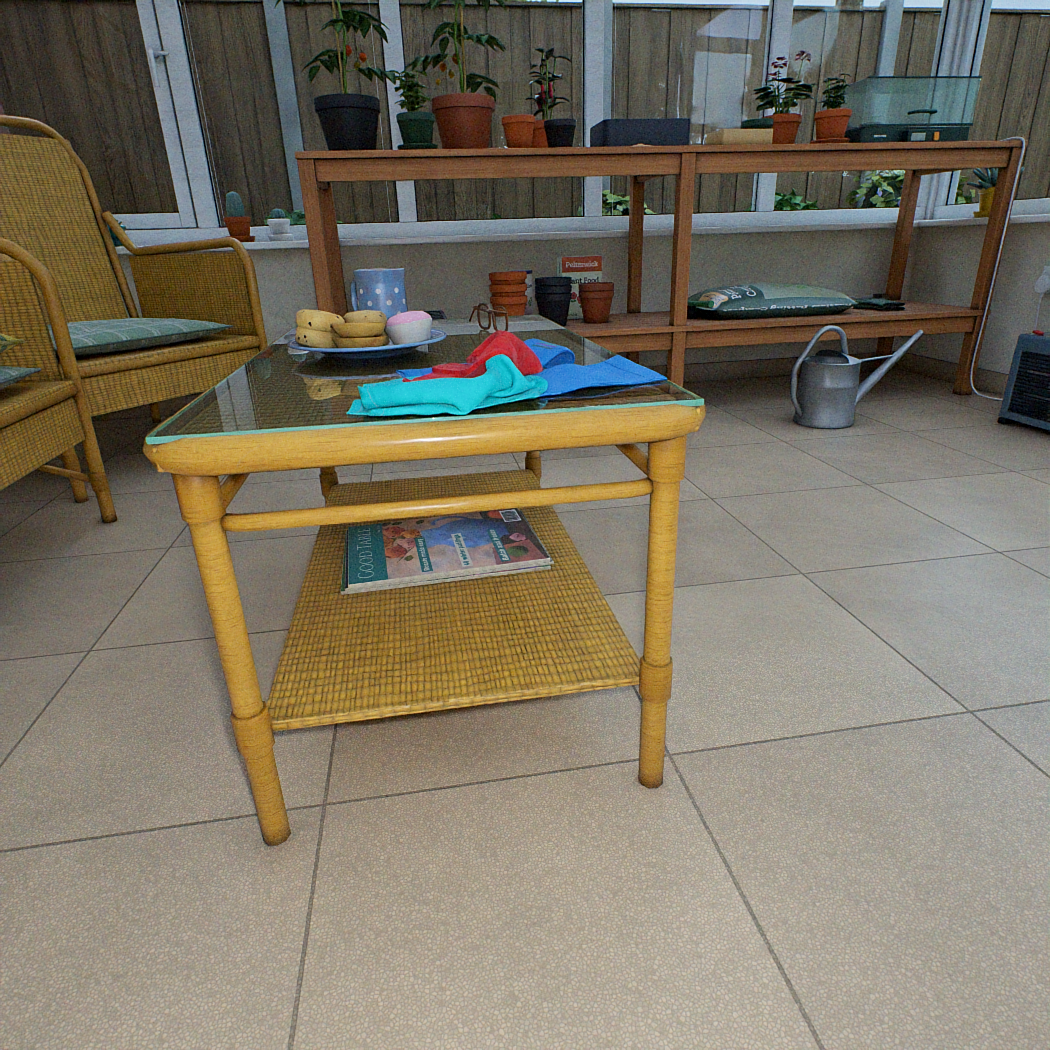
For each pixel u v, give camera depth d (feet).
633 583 4.000
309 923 2.049
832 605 3.692
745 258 9.011
